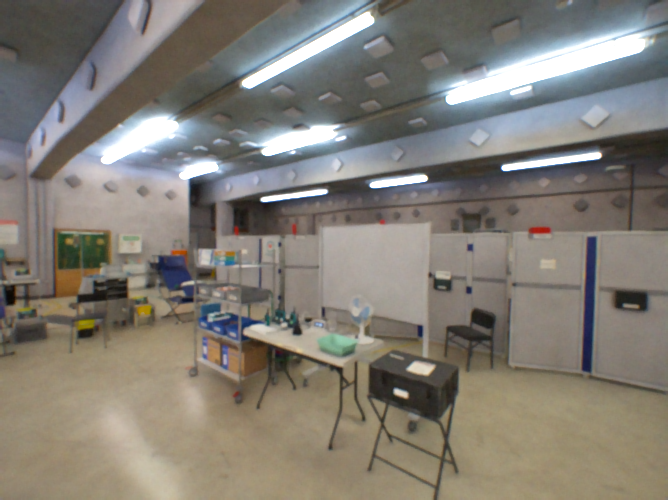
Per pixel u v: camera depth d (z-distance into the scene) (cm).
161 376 344.3
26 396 296.4
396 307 282.9
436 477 199.5
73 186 854.0
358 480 196.1
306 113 585.9
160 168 1038.0
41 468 203.0
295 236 614.0
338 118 607.3
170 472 200.9
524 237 371.4
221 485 190.7
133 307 566.1
